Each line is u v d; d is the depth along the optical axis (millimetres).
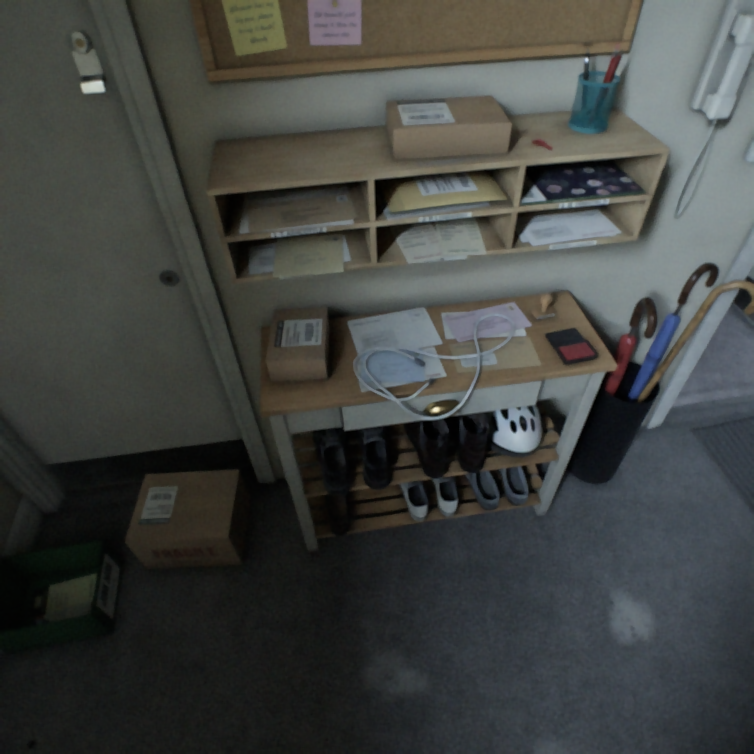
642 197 1085
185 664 1576
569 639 1595
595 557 1775
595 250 1463
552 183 1116
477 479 1880
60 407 1689
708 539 1806
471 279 1472
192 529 1666
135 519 1696
